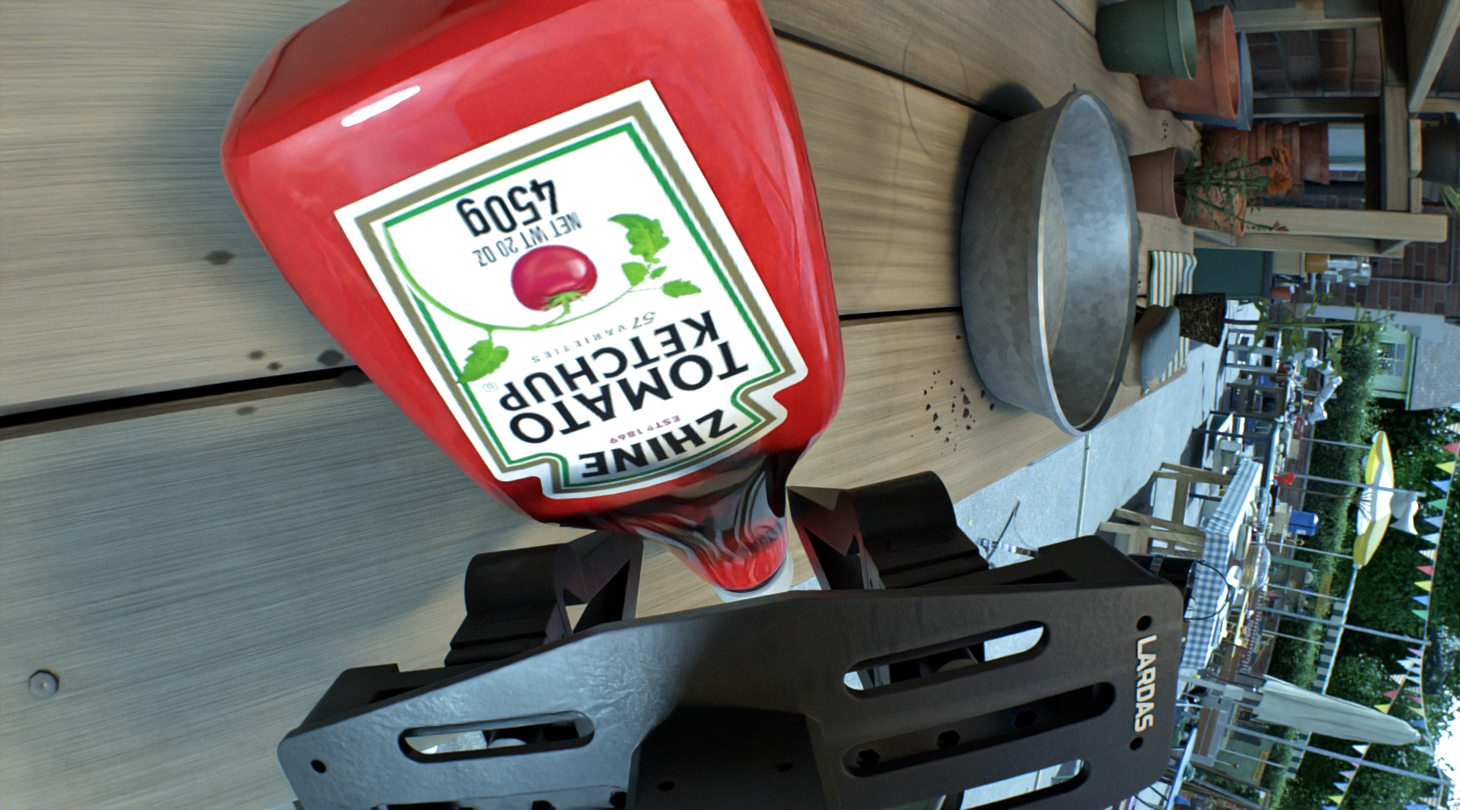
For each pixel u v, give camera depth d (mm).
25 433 130
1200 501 6920
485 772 105
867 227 350
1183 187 631
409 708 102
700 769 95
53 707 136
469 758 105
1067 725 106
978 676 103
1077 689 115
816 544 193
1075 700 116
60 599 137
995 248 396
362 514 195
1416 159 779
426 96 76
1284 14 869
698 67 82
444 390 115
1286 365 9371
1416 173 800
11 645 128
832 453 351
